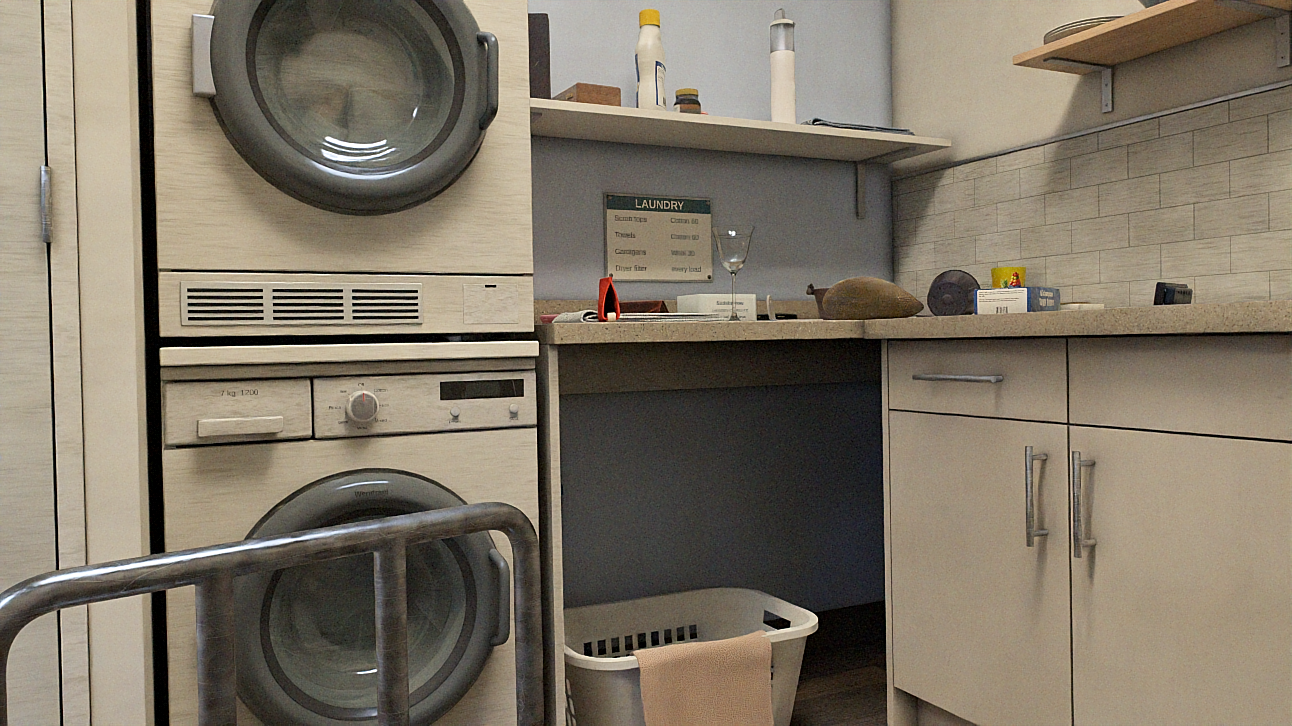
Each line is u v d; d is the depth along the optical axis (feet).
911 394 6.225
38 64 3.706
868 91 9.028
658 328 5.779
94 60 3.800
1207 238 6.347
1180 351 4.539
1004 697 5.572
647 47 7.324
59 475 3.739
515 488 5.531
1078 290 7.270
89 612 3.796
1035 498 5.335
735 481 8.397
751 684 6.296
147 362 5.032
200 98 4.806
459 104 5.266
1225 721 4.383
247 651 4.761
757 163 8.490
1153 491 4.683
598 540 7.828
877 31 9.074
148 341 5.257
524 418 5.540
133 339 3.861
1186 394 4.517
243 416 4.884
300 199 5.028
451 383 5.351
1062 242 7.391
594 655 7.098
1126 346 4.798
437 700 5.181
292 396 4.986
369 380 5.157
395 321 5.227
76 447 3.764
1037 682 5.352
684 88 7.709
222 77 4.717
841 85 8.891
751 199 8.464
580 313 6.295
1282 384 4.121
